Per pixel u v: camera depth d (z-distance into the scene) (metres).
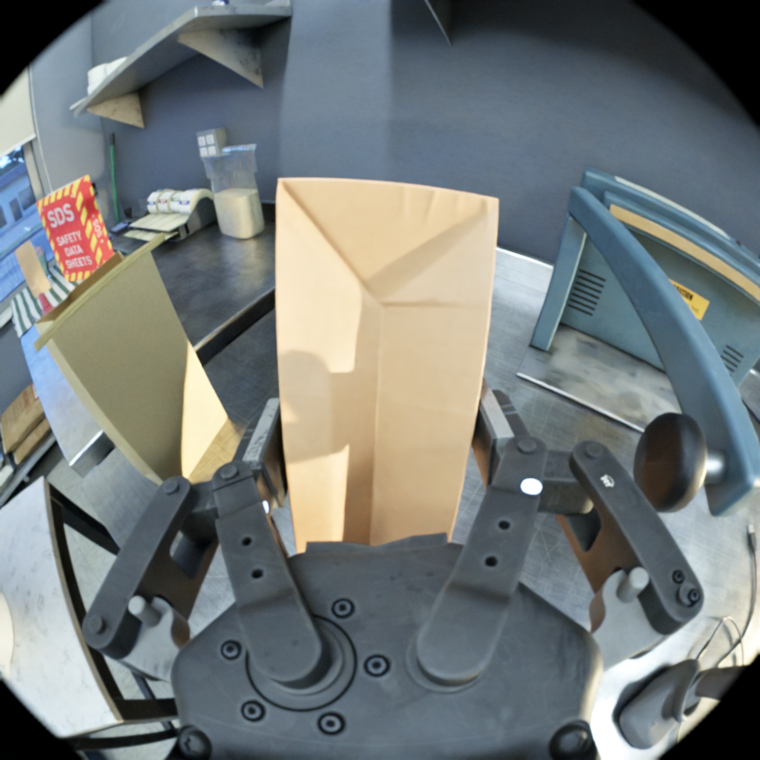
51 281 0.857
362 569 0.065
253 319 0.627
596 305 0.465
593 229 0.272
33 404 1.126
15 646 0.168
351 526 0.129
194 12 0.284
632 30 0.186
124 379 0.260
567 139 0.418
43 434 1.193
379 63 0.476
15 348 1.139
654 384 0.432
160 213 0.971
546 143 0.445
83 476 0.401
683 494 0.087
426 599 0.057
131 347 0.261
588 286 0.454
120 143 1.053
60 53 0.498
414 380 0.116
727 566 0.227
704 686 0.101
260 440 0.107
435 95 0.483
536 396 0.440
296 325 0.106
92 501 0.340
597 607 0.054
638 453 0.118
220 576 0.295
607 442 0.382
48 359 0.546
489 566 0.059
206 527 0.091
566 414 0.417
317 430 0.113
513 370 0.473
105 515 0.329
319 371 0.111
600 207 0.269
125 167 1.158
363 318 0.115
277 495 0.107
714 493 0.098
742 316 0.292
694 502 0.303
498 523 0.064
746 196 0.244
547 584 0.277
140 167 1.098
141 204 1.211
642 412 0.398
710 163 0.266
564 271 0.388
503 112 0.446
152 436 0.307
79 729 0.126
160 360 0.299
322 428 0.113
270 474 0.103
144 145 0.986
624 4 0.149
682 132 0.269
